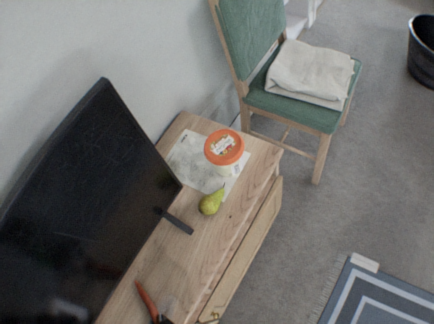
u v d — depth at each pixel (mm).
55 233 422
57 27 451
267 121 1599
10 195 325
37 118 507
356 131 1507
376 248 1225
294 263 1247
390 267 1177
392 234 1241
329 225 1303
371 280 1161
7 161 472
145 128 868
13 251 347
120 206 563
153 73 788
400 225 1254
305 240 1287
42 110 511
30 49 421
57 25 449
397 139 1457
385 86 1629
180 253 756
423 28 1561
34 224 373
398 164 1392
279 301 1182
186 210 809
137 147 534
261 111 1124
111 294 665
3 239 323
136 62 706
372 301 1120
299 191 1395
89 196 468
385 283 1144
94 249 537
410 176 1354
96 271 570
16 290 370
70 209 436
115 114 443
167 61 818
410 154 1408
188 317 680
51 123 547
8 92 417
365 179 1379
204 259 742
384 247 1221
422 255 1175
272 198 996
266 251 1287
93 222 504
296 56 1091
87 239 506
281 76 1003
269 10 958
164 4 686
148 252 766
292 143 1518
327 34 1897
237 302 1200
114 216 558
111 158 481
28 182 339
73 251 480
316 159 1195
